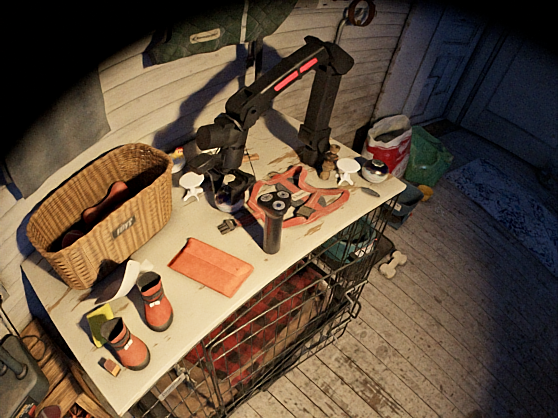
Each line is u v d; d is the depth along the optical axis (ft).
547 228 6.703
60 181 2.077
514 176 7.128
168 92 2.202
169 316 2.355
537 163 7.305
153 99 2.152
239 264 2.577
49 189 2.033
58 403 2.779
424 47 3.722
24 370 2.454
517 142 6.999
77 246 1.893
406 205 5.543
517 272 6.055
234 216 2.761
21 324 2.815
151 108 2.226
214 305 2.520
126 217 2.115
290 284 4.850
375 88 4.288
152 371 2.317
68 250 1.849
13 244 2.082
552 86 4.981
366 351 5.011
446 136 7.063
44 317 3.096
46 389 2.697
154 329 2.342
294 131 3.221
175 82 2.154
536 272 6.186
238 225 2.702
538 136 6.554
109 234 2.091
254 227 2.760
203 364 4.345
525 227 6.500
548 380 5.526
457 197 6.333
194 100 2.525
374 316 5.179
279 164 3.023
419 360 5.127
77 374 3.871
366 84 4.055
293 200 2.899
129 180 2.507
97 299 2.207
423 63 4.126
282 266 2.702
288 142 3.146
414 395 4.974
